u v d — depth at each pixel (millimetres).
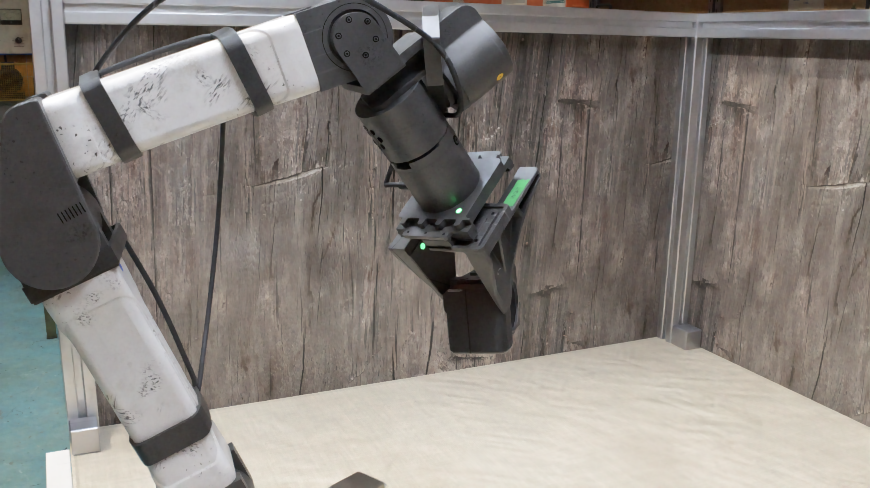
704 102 1458
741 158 1403
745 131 1390
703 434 1190
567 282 1470
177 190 1151
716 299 1488
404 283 1334
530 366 1434
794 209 1311
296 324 1271
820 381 1292
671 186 1512
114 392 608
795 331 1330
